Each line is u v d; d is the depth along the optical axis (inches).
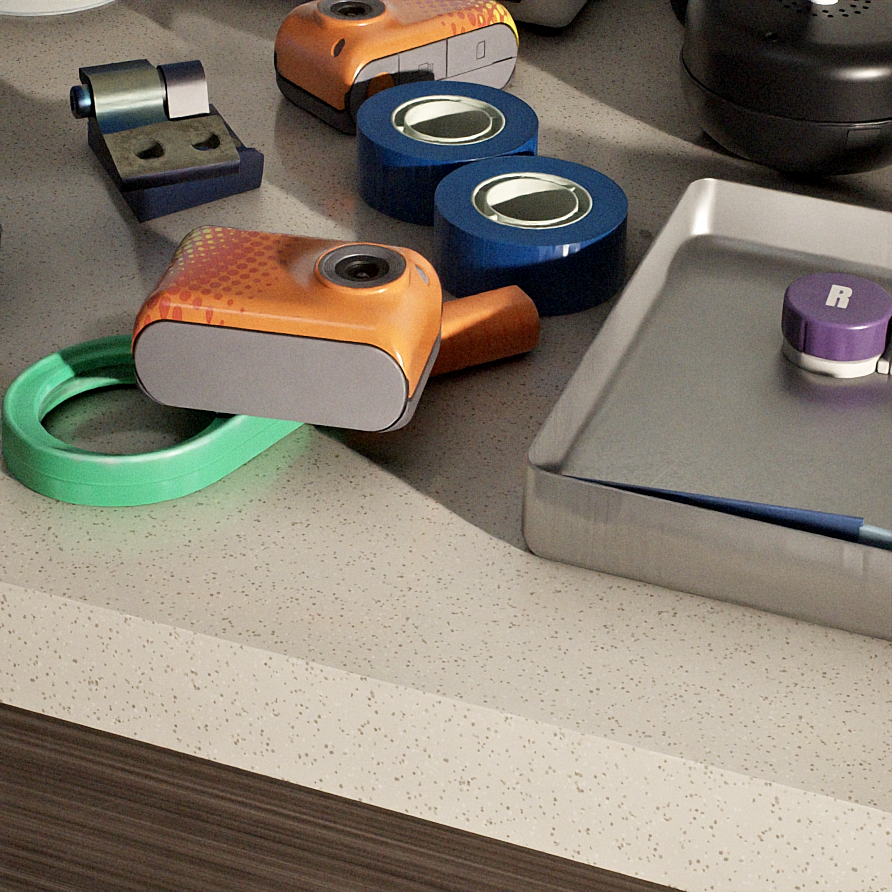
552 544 23.58
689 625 22.98
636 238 29.63
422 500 24.62
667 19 35.52
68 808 25.09
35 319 27.47
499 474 25.08
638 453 25.18
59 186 30.31
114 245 29.04
